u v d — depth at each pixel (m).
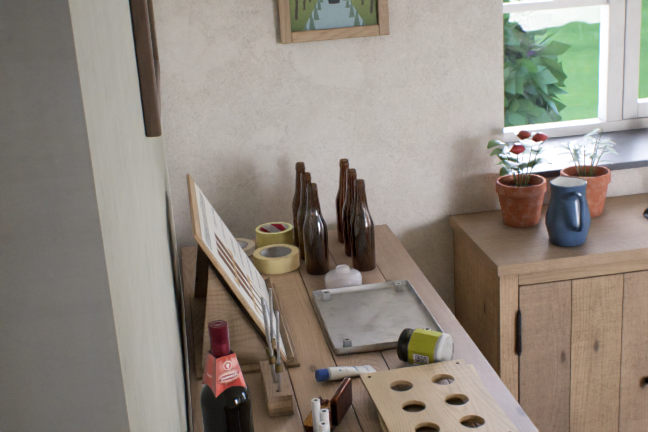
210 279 1.873
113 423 0.570
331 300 2.232
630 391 2.663
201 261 2.265
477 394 1.704
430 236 2.887
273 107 2.695
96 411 0.566
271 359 1.772
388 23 2.655
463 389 1.725
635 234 2.614
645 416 2.696
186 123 2.670
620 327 2.597
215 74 2.643
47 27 0.498
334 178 2.786
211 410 1.427
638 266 2.550
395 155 2.794
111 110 0.719
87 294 0.544
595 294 2.555
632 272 2.554
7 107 0.507
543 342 2.573
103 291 0.545
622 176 2.929
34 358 0.551
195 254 2.600
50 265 0.536
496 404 1.667
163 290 1.352
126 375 0.591
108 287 0.545
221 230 2.159
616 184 2.934
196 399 1.833
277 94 2.686
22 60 0.501
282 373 1.824
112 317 0.551
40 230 0.529
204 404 1.434
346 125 2.744
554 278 2.521
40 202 0.525
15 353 0.548
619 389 2.658
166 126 2.664
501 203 2.733
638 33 3.161
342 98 2.719
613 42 3.156
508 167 2.633
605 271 2.539
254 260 2.450
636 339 2.616
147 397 0.762
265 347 1.935
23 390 0.555
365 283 2.328
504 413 1.637
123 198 0.742
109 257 0.565
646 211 2.750
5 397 0.555
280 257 2.426
